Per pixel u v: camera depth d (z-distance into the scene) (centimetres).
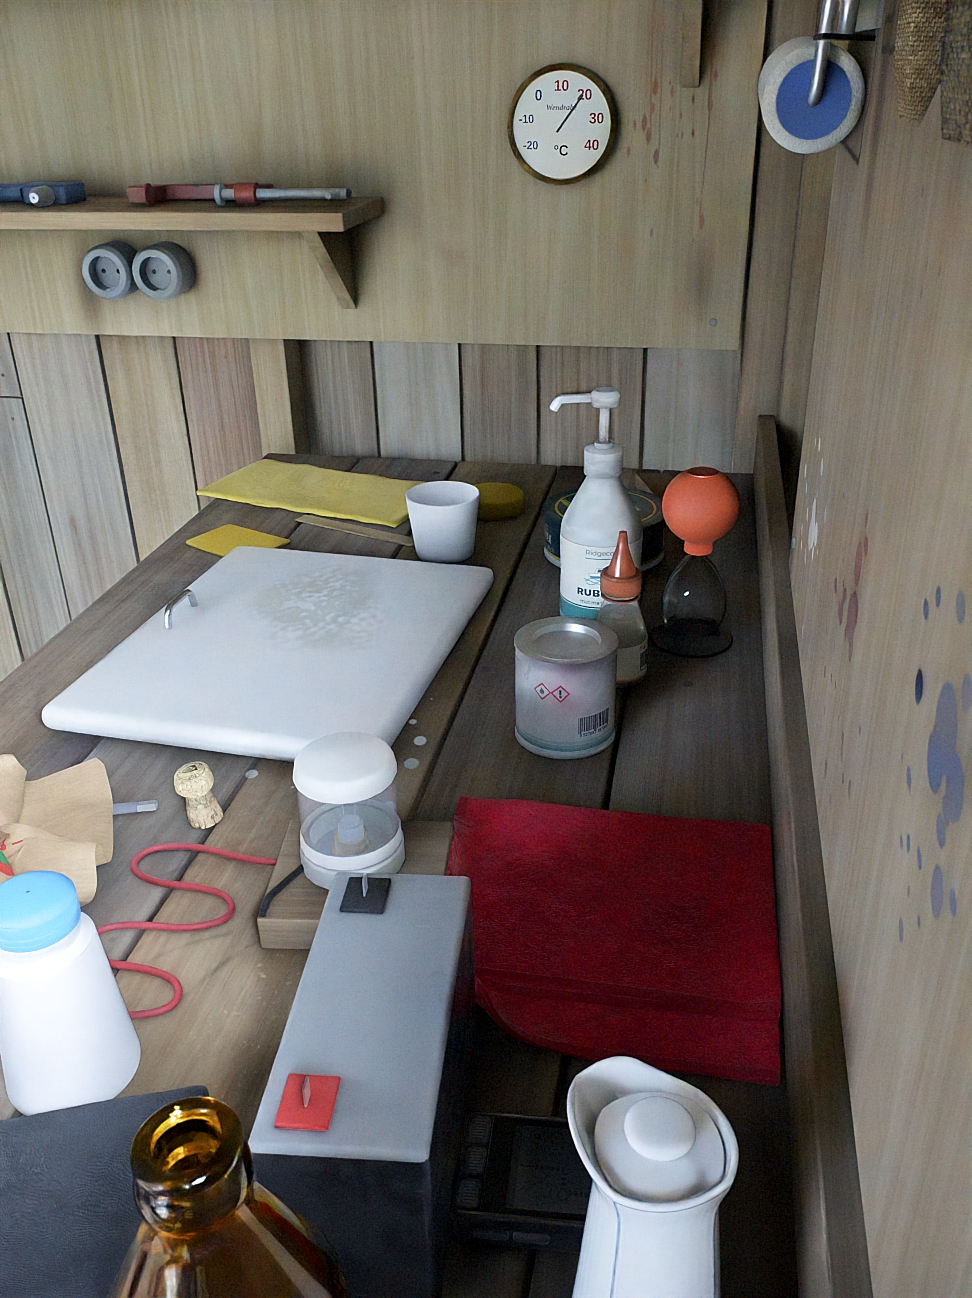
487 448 140.9
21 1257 44.6
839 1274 36.8
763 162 115.7
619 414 135.7
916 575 34.2
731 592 100.3
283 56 118.4
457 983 46.4
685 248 119.7
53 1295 43.2
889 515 39.8
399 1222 40.0
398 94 118.0
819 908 52.6
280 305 131.0
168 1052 54.5
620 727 85.1
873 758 39.5
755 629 93.7
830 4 51.9
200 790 69.1
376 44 116.1
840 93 54.6
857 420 49.9
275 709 78.8
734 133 113.7
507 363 135.4
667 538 111.8
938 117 35.9
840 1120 42.1
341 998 44.8
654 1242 33.1
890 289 43.2
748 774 74.8
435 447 142.3
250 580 98.7
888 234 44.7
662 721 80.9
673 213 118.3
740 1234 45.5
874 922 37.1
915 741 32.6
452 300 126.9
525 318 126.3
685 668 87.9
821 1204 39.2
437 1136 40.7
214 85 121.0
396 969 46.2
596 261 122.0
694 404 133.6
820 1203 39.3
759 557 103.9
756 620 95.2
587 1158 33.1
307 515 118.9
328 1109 39.8
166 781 75.3
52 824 69.2
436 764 76.6
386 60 116.7
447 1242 44.8
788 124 55.7
